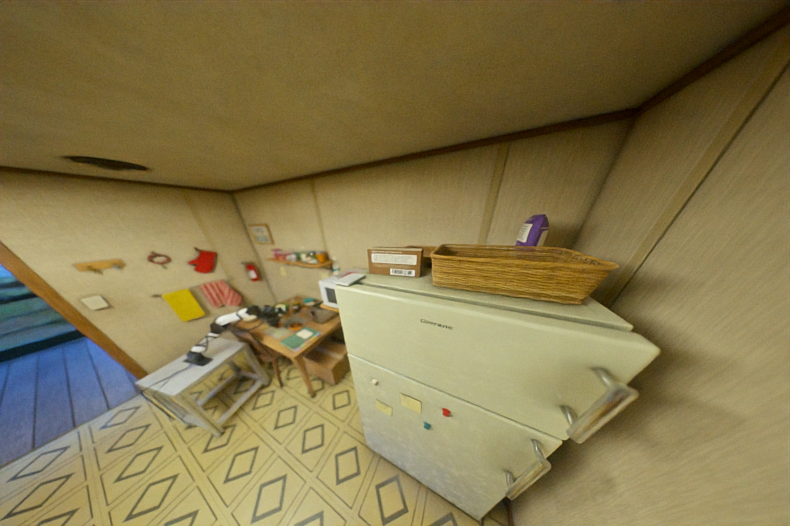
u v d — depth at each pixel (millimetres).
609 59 378
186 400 999
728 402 277
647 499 351
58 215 1061
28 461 1090
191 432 1219
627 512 379
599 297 570
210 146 746
